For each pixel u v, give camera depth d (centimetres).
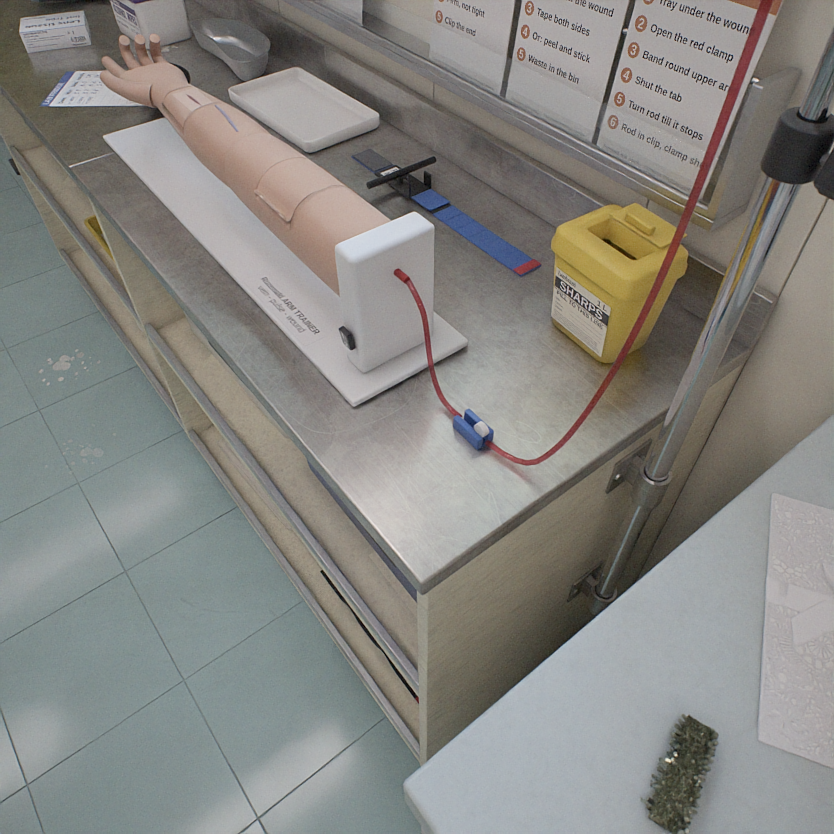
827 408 75.6
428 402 72.6
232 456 151.9
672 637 43.1
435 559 60.1
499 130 96.8
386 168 104.4
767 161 45.9
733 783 37.5
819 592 44.9
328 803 116.2
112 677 130.4
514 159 94.5
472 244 91.8
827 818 36.4
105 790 117.5
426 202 97.9
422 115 106.6
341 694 128.3
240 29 135.2
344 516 104.1
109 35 141.1
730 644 42.8
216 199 96.9
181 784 118.1
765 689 40.7
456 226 94.4
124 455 166.2
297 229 71.0
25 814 115.1
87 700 127.5
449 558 60.2
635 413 71.6
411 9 99.7
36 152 178.9
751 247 50.3
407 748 122.0
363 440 69.2
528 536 70.0
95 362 187.7
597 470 71.1
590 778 37.7
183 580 143.9
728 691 40.8
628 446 72.8
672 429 66.3
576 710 40.1
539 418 71.1
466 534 61.8
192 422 153.7
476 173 102.7
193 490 159.2
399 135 112.3
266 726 124.5
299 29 124.7
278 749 121.9
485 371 75.7
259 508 143.1
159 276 88.2
